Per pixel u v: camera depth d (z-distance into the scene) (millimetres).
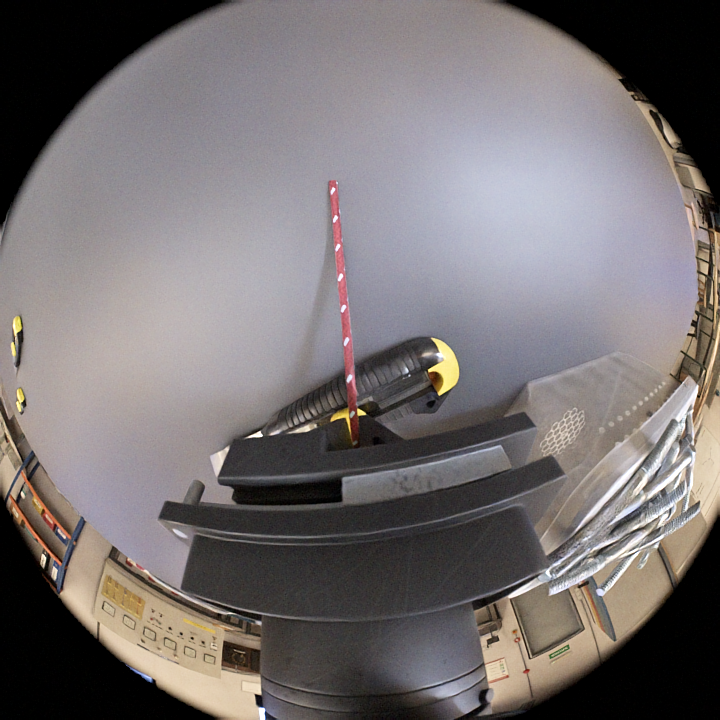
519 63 55
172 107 63
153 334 123
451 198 109
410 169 102
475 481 51
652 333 152
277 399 145
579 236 116
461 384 150
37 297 84
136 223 95
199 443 156
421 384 136
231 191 99
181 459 162
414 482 54
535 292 130
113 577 800
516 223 114
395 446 62
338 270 110
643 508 55
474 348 142
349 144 95
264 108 80
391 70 73
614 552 50
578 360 152
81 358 121
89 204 75
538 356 147
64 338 110
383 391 136
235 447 69
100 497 200
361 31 52
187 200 97
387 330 134
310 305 126
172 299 117
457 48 58
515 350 144
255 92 73
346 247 117
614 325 143
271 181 100
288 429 131
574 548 59
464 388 152
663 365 175
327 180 103
